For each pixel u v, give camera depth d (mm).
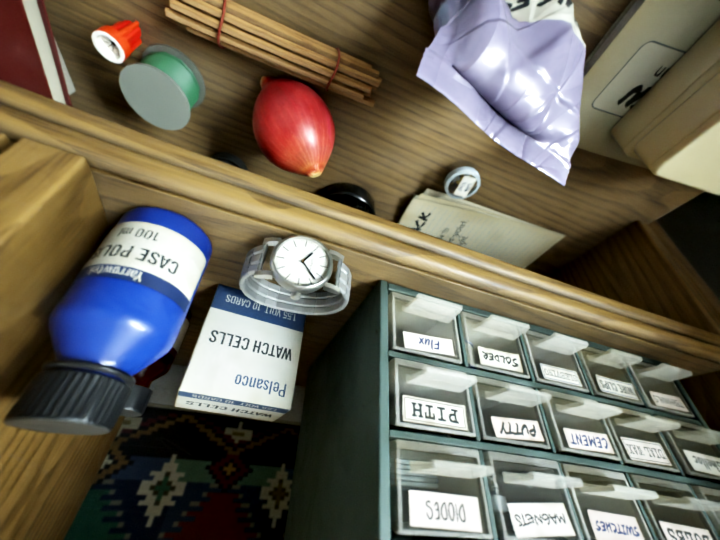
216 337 202
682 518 220
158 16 256
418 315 235
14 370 140
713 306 536
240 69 281
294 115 250
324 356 293
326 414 241
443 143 328
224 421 368
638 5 235
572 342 258
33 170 132
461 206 386
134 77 252
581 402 235
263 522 334
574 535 165
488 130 194
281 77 285
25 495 183
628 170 346
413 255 195
